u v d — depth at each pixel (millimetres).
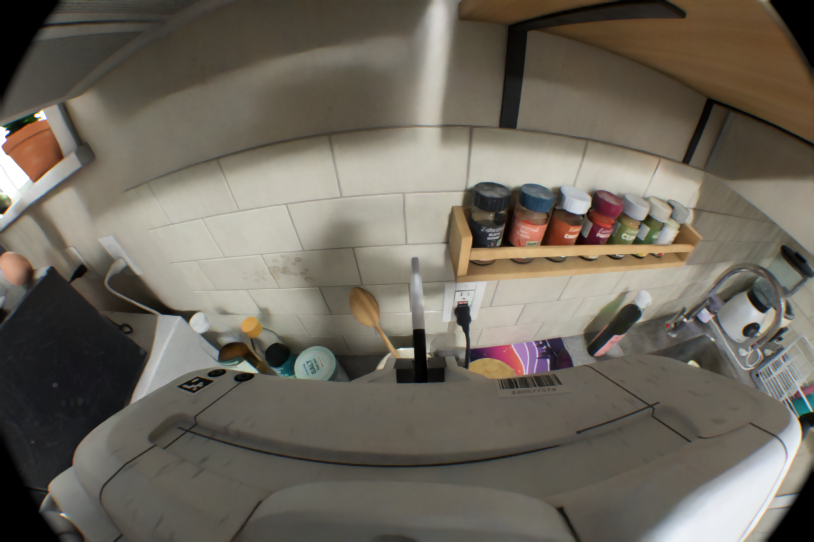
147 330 368
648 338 541
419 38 176
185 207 274
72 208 226
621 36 102
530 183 271
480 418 58
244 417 55
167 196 256
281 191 279
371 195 296
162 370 327
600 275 421
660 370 58
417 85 211
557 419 51
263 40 159
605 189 287
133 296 425
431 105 227
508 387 71
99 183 215
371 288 414
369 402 69
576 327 564
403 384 82
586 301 482
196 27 129
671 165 247
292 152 246
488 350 573
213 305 439
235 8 128
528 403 61
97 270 349
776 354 362
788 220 115
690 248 282
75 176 191
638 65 167
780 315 201
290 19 149
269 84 193
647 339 539
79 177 195
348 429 55
